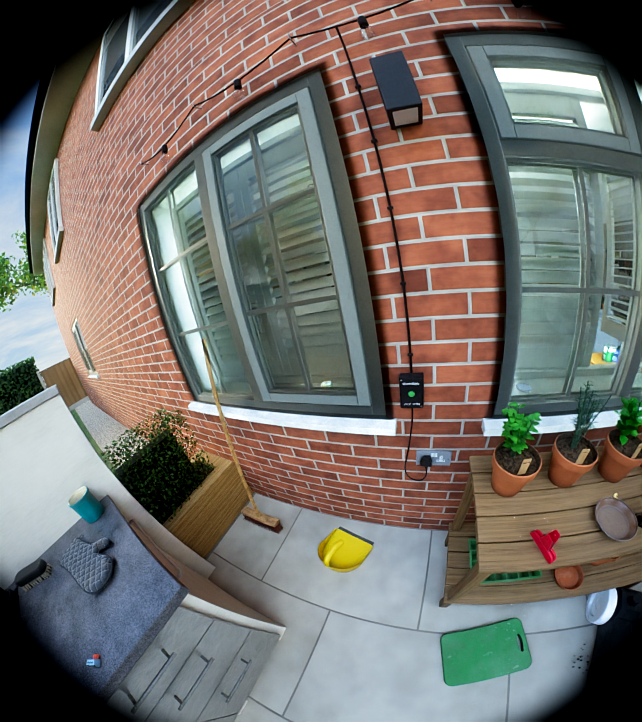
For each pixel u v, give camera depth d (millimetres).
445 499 894
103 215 917
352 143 438
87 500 412
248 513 1264
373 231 547
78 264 1404
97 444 2458
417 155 405
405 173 441
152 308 1054
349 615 677
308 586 852
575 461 379
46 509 300
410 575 822
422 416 746
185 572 579
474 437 705
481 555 359
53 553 240
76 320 2192
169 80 377
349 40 239
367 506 1115
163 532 735
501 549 350
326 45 261
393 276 586
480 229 443
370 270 600
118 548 346
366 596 762
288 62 315
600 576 289
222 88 396
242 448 1286
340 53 274
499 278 478
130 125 535
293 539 1156
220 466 1368
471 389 640
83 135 631
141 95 426
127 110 483
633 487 262
